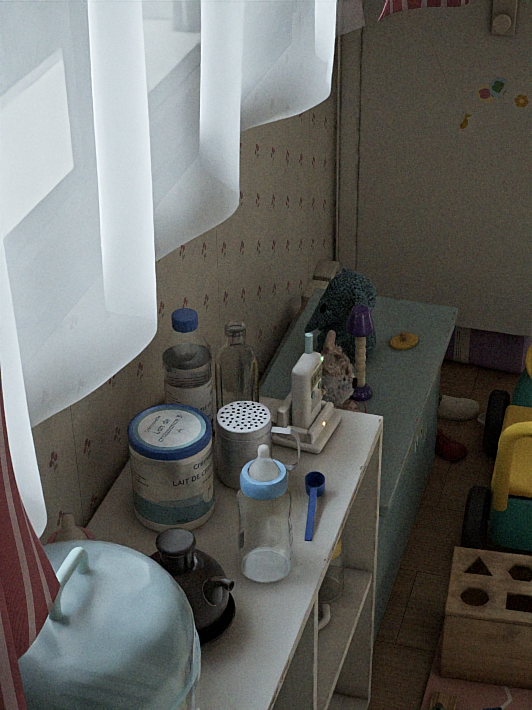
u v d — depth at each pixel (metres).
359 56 2.537
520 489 2.257
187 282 1.898
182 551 1.395
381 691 2.156
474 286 2.733
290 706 1.663
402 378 2.244
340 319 2.241
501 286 2.715
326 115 2.561
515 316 2.742
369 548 1.922
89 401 1.605
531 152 2.541
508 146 2.548
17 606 0.926
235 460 1.652
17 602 0.924
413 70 2.523
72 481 1.591
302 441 1.739
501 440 2.164
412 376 2.248
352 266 2.790
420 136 2.591
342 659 1.805
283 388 2.223
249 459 1.650
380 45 2.516
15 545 0.904
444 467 2.653
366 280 2.231
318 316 2.250
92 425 1.626
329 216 2.719
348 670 2.070
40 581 0.970
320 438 1.749
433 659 2.214
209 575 1.424
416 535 2.480
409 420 2.142
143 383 1.782
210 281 2.003
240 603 1.507
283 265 2.414
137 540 1.600
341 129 2.630
